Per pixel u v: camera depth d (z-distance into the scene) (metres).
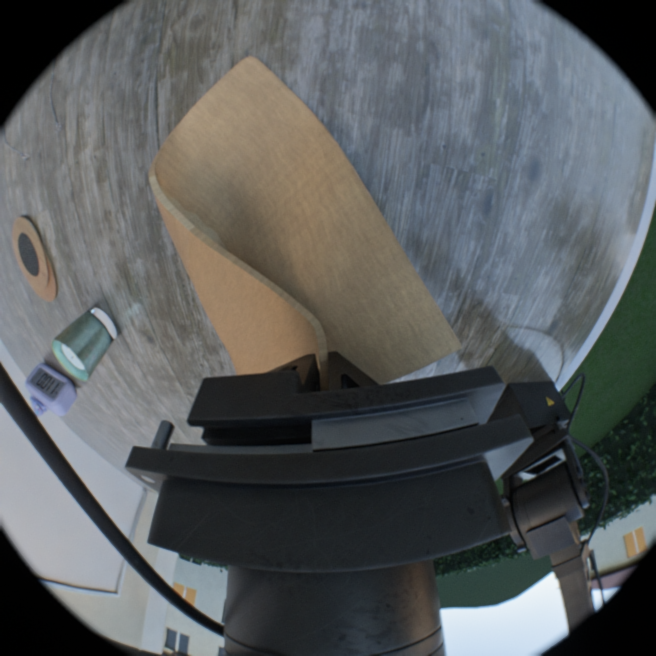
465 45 0.078
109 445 0.554
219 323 0.160
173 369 0.272
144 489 0.943
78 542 0.411
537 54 0.065
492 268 0.177
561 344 0.223
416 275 0.098
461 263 0.178
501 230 0.157
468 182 0.140
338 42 0.088
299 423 0.060
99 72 0.071
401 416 0.057
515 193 0.138
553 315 0.200
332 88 0.110
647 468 1.321
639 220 0.116
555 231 0.149
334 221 0.115
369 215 0.105
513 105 0.099
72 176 0.125
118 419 0.401
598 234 0.140
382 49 0.090
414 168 0.139
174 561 1.063
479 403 0.060
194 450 0.060
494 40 0.069
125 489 0.814
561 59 0.058
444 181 0.142
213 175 0.137
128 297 0.209
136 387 0.309
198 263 0.120
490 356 0.236
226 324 0.154
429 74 0.097
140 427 0.403
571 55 0.051
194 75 0.096
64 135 0.097
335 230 0.114
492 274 0.181
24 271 0.175
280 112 0.117
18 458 0.297
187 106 0.111
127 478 0.849
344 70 0.101
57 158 0.108
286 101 0.112
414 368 0.110
